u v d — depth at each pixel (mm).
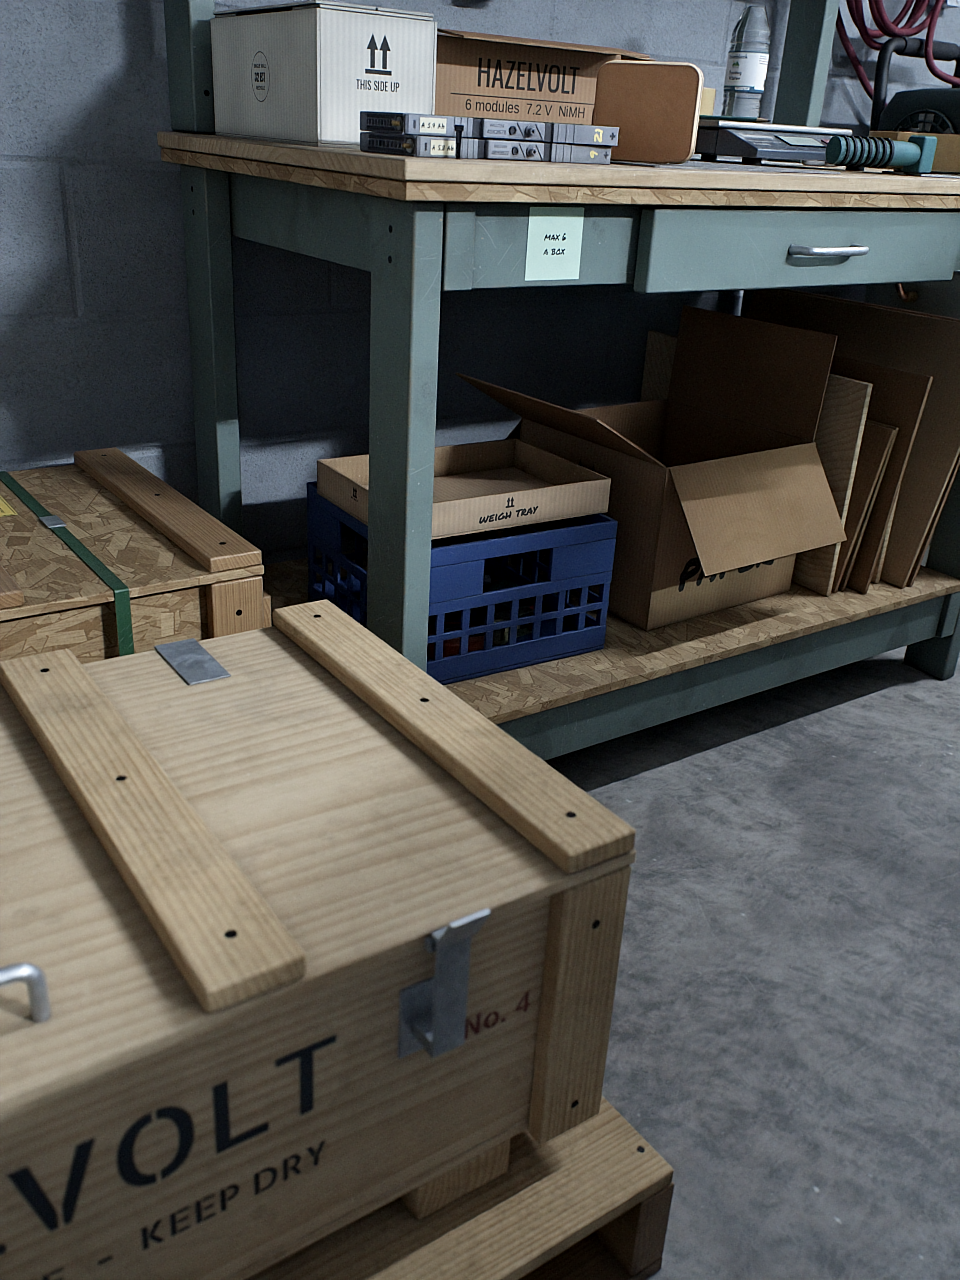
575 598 1842
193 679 1022
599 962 844
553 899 805
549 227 1239
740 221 1360
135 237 1621
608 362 2219
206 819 825
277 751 918
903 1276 987
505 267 1226
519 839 823
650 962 1338
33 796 840
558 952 814
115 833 770
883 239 1520
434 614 1473
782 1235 1016
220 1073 693
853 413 1793
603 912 824
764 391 1878
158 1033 632
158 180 1611
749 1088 1170
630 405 2004
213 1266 755
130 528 1385
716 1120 1129
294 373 1841
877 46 2223
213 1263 754
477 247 1197
